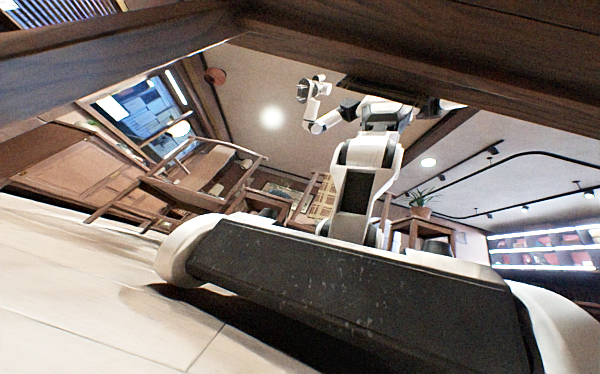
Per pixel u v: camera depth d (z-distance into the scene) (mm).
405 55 369
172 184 1145
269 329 291
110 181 1773
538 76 375
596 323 179
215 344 199
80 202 1645
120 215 2074
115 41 232
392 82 465
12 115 188
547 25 313
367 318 222
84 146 1466
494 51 360
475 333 195
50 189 1397
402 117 871
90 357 131
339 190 539
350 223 528
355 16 372
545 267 3261
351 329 219
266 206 1374
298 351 245
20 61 178
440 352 191
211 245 342
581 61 339
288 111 2935
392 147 527
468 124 2290
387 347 205
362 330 216
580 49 326
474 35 348
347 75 498
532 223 3801
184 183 1191
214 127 3325
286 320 367
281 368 193
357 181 565
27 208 831
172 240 342
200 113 2942
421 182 3617
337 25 393
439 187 3598
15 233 379
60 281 232
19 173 1211
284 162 4430
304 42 384
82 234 611
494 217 4000
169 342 177
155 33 267
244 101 3010
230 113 3376
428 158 2993
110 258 418
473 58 379
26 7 1198
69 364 120
